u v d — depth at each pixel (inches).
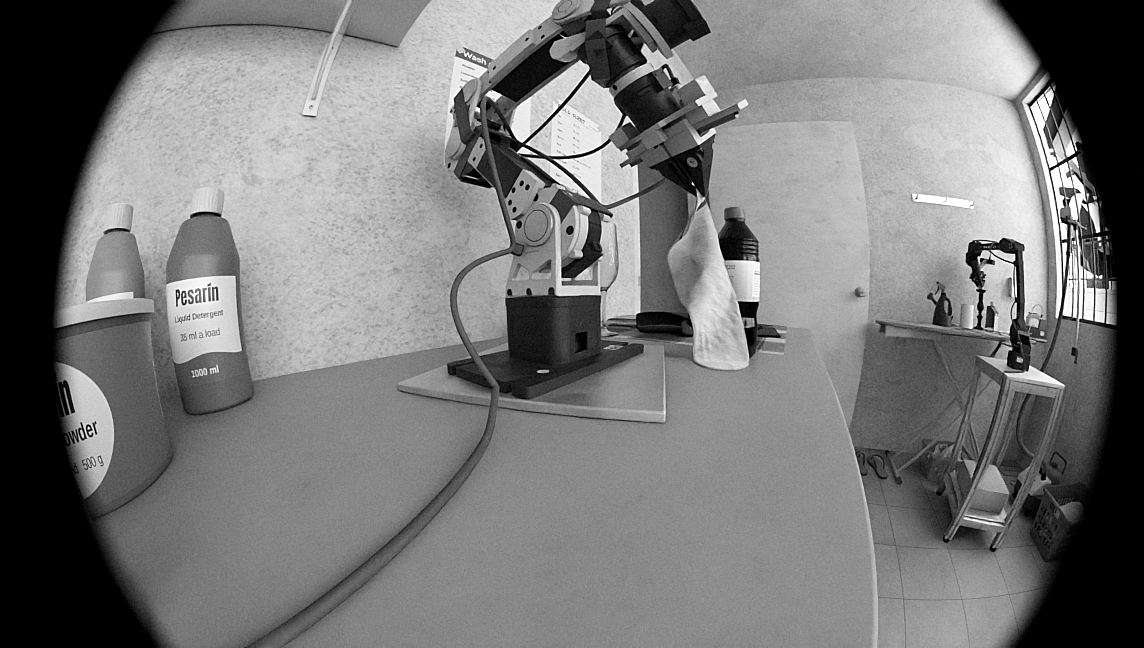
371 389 10.04
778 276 59.27
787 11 28.21
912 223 40.57
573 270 11.89
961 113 20.86
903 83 30.02
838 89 43.15
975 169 23.73
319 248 12.27
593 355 12.80
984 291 26.79
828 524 3.22
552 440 6.93
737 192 61.24
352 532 3.23
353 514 3.63
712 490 4.73
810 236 53.45
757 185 58.18
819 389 9.15
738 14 33.61
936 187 33.72
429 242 17.79
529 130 22.89
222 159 6.28
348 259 13.76
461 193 19.08
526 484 5.16
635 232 38.59
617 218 34.94
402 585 2.57
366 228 14.33
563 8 8.44
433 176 17.16
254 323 9.67
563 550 3.57
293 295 11.40
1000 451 17.25
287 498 3.42
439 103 16.10
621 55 8.62
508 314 12.34
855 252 47.88
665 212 81.81
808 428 6.47
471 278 20.72
